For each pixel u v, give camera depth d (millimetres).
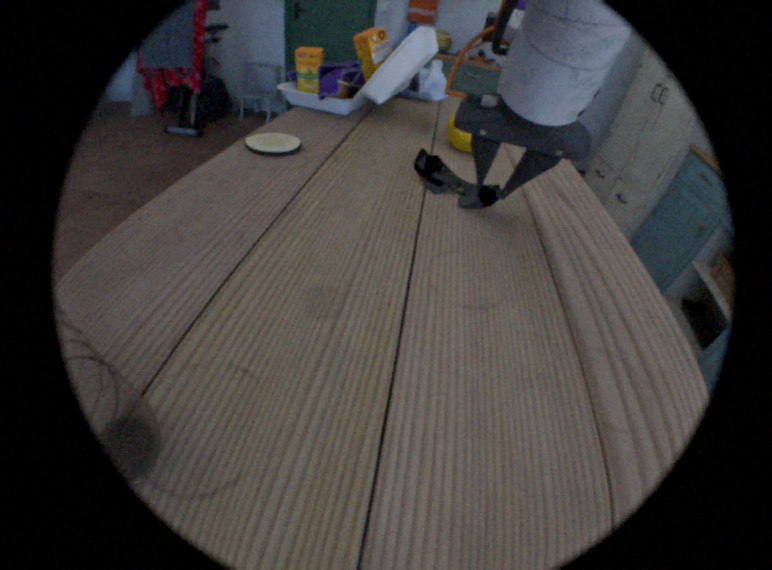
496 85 2292
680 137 1485
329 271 271
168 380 177
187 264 252
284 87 618
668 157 1590
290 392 187
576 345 252
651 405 212
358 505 147
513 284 295
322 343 216
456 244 331
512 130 258
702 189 1355
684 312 1489
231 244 279
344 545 132
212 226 294
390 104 727
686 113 1420
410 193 400
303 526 135
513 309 270
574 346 254
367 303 250
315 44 2619
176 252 260
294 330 220
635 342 261
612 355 246
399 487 156
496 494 159
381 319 240
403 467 164
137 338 193
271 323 222
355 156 462
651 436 192
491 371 220
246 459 154
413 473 163
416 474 162
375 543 135
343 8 2385
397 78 540
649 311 297
